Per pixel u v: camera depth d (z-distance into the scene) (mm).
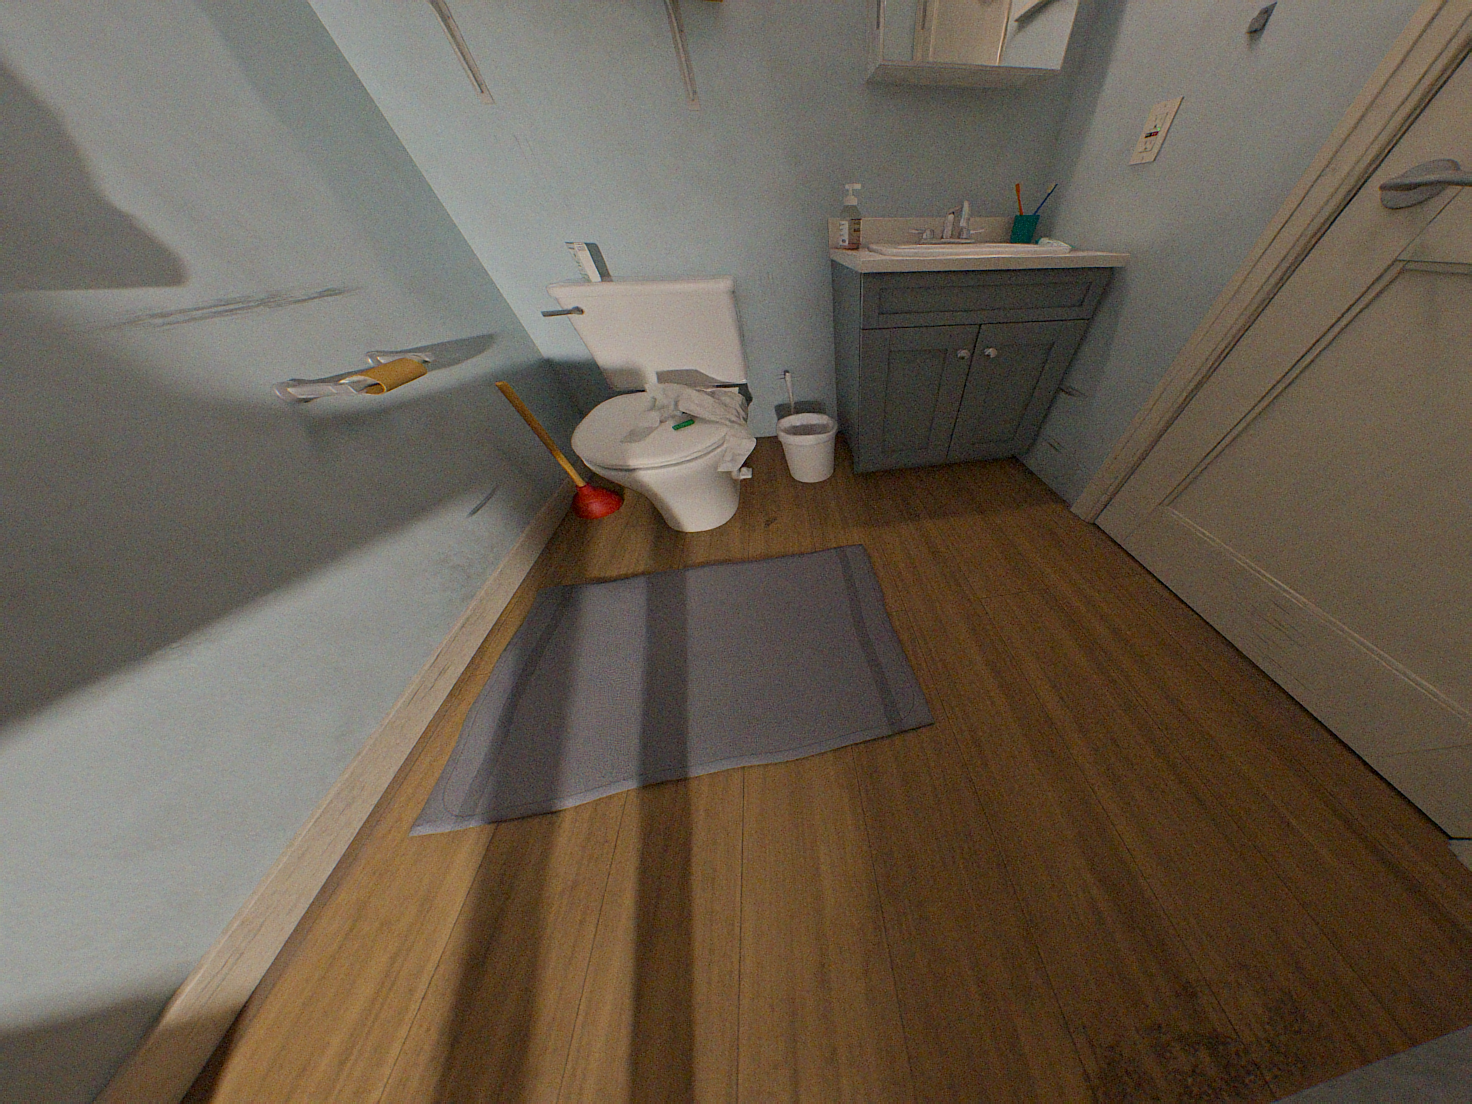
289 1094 395
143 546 429
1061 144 1022
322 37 707
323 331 634
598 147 893
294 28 663
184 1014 401
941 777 617
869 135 958
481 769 623
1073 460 1165
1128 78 821
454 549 805
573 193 945
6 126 389
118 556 412
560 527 1133
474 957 468
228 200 544
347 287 681
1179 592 895
